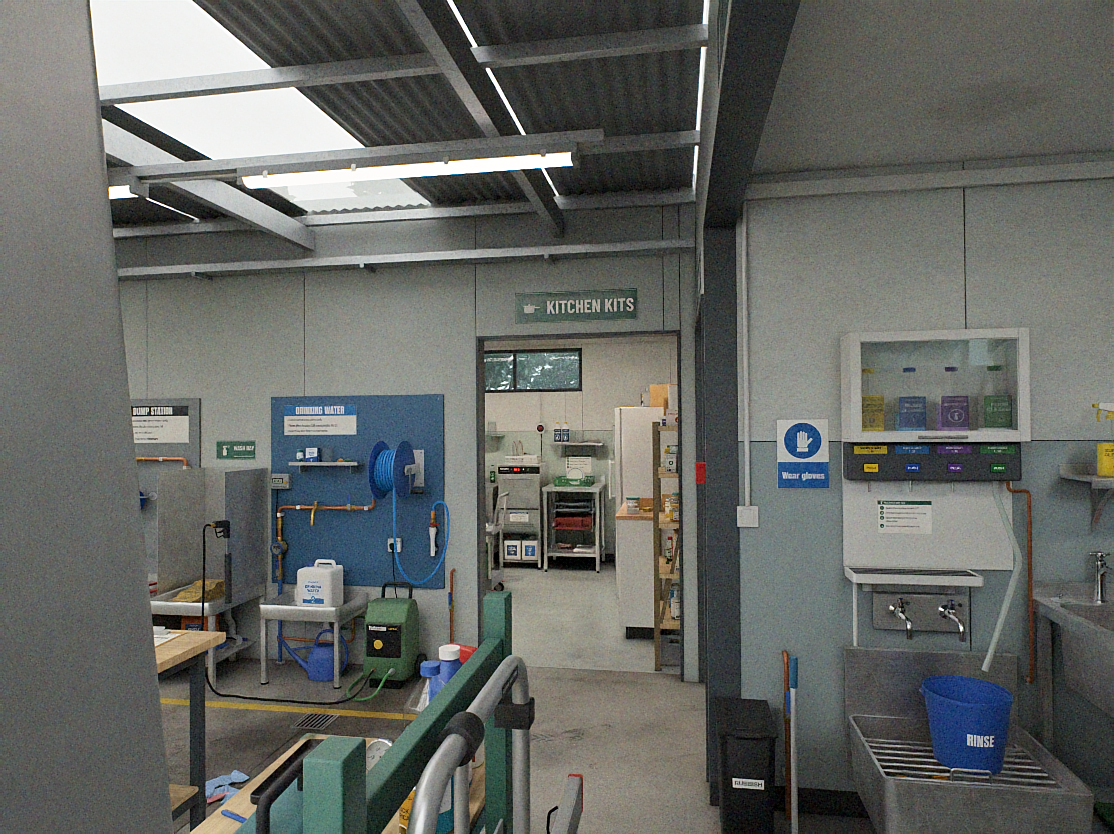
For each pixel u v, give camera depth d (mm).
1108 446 2547
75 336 75
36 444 70
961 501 2750
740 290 2915
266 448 4802
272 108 3170
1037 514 2717
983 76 2092
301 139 3517
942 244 2785
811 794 2840
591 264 4434
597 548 7438
